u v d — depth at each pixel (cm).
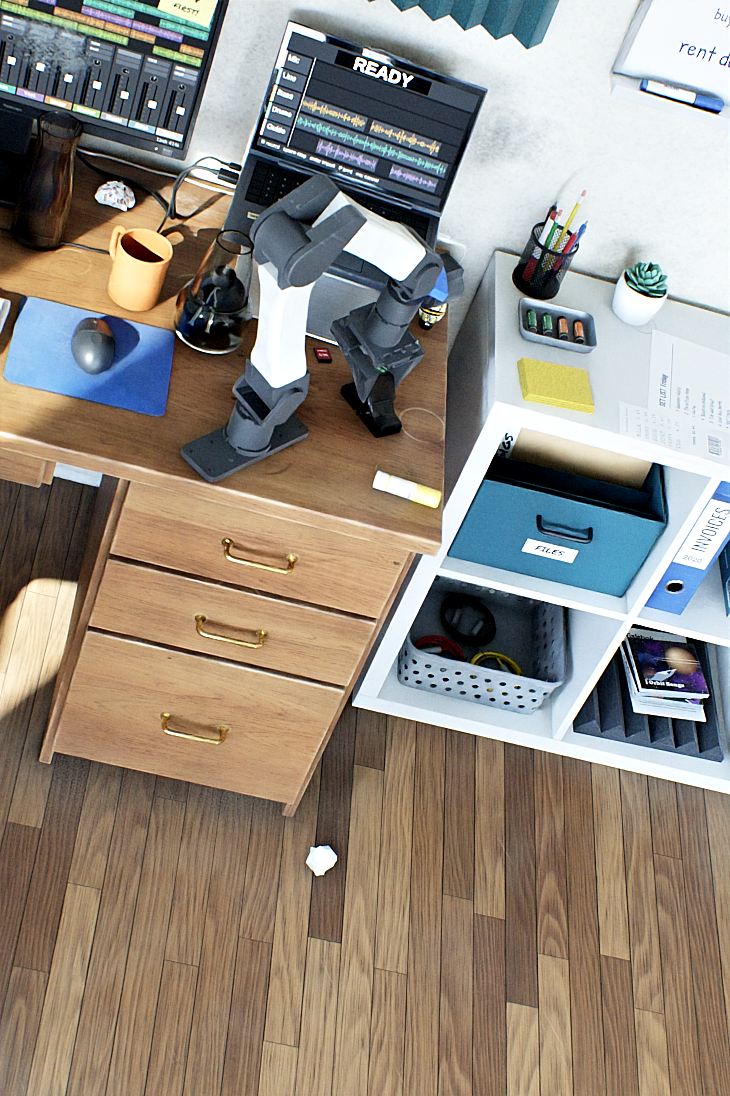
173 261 283.4
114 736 295.7
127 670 283.9
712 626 317.2
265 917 297.3
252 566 261.0
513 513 301.2
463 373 307.8
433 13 274.1
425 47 283.1
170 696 287.8
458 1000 297.7
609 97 287.8
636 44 279.7
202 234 290.1
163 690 286.9
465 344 312.0
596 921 316.8
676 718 347.4
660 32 278.0
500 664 344.7
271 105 280.6
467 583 353.7
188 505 257.7
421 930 304.7
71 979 279.5
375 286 272.6
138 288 269.0
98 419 254.9
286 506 254.8
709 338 308.4
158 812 304.9
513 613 356.2
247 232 270.8
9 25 266.2
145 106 274.8
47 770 303.9
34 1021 273.1
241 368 271.2
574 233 292.5
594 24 278.9
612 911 319.3
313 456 262.9
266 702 287.8
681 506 299.7
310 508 255.5
